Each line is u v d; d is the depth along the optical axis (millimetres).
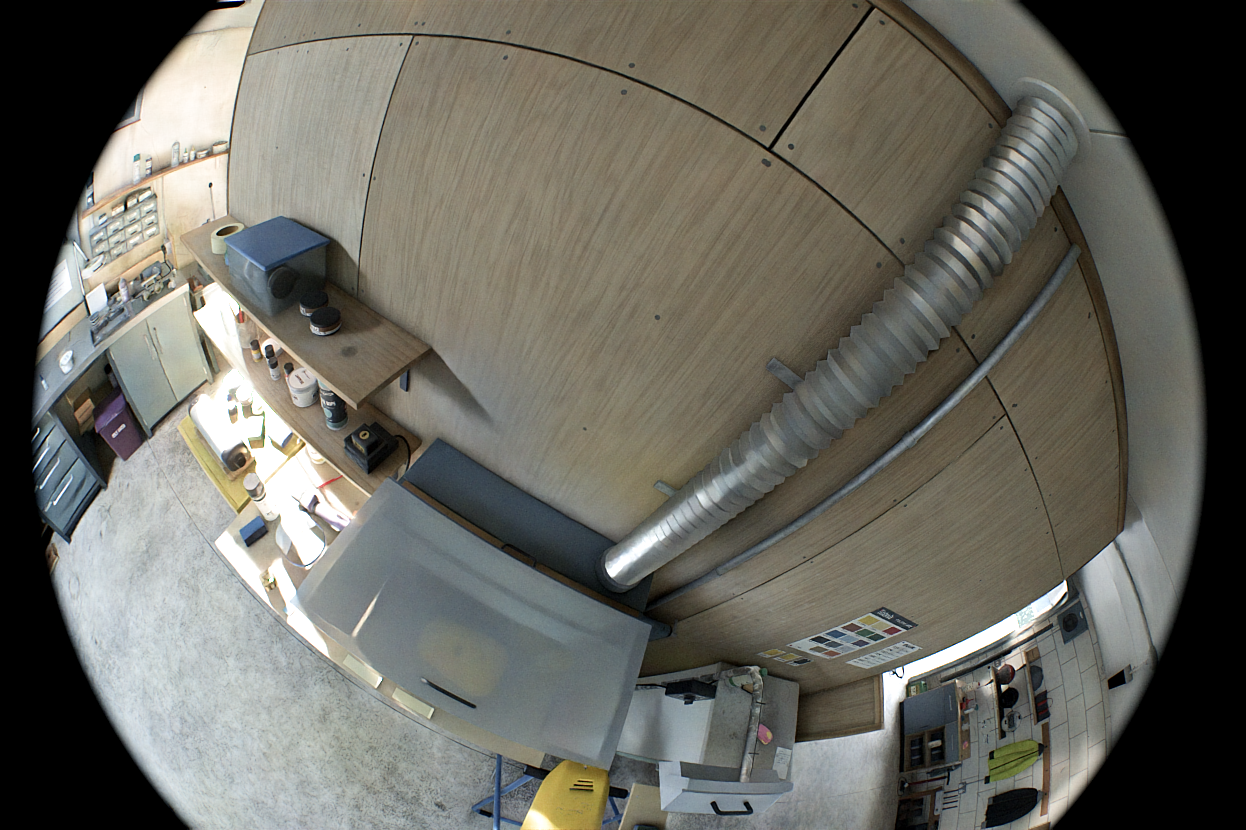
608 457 696
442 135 379
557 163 389
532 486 825
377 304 615
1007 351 310
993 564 575
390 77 306
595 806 725
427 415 782
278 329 464
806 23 182
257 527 717
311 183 452
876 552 662
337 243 540
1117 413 216
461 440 799
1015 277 261
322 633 680
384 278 571
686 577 898
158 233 587
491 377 653
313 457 951
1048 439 353
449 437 806
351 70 285
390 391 772
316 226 520
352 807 645
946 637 847
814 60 216
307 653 1069
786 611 902
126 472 665
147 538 666
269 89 271
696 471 657
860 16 144
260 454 856
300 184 454
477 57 289
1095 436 278
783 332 456
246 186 461
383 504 656
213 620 797
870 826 1248
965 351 363
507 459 790
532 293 524
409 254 526
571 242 459
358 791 731
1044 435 354
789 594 841
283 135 368
